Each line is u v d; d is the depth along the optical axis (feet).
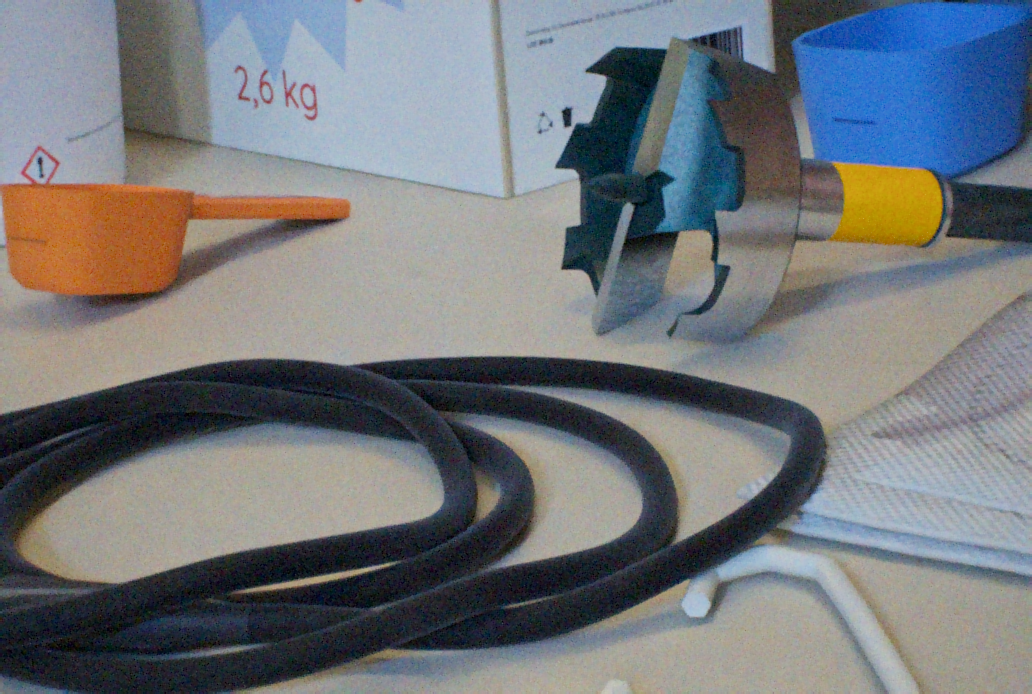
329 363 1.456
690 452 1.382
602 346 1.589
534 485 1.351
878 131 1.909
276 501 1.358
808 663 1.100
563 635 1.153
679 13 2.095
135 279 1.752
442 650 1.127
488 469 1.348
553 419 1.413
